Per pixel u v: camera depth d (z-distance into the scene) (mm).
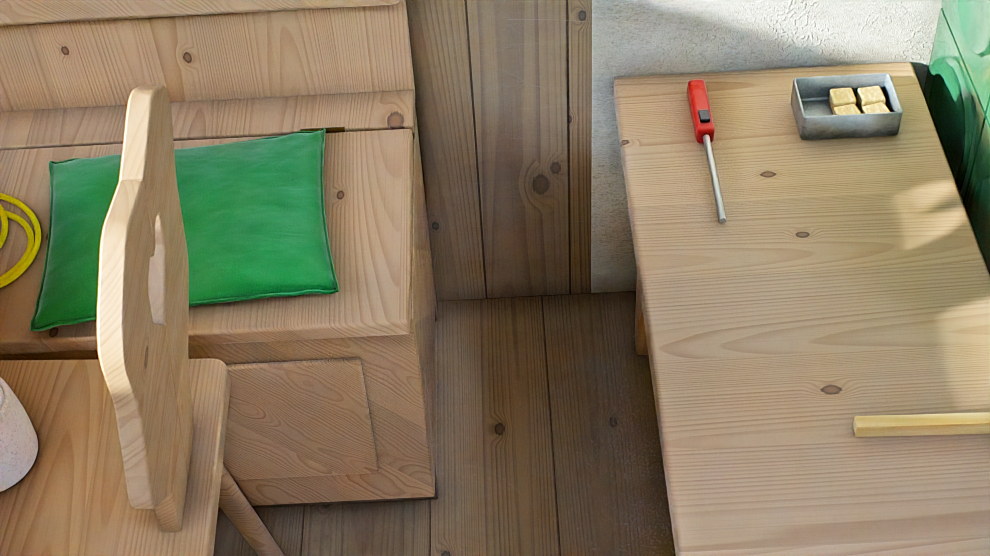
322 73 2014
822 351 1690
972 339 1693
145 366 1293
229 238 1791
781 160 1921
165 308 1412
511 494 2108
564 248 2303
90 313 1735
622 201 2235
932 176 1888
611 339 2306
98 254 1787
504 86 2070
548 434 2180
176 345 1487
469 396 2237
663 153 1941
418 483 2012
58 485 1584
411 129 1992
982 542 1503
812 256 1797
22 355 1801
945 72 2003
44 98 2030
